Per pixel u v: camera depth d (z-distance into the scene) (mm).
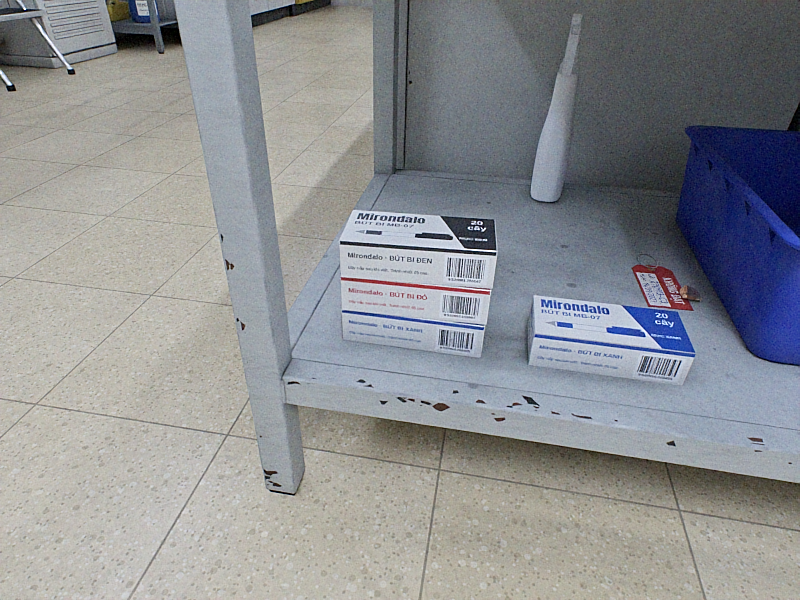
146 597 564
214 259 1157
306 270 1127
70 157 1663
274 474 646
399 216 582
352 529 633
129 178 1532
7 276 1082
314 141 1854
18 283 1061
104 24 3004
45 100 2215
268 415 588
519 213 912
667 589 583
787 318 554
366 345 604
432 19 953
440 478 695
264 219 468
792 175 838
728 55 902
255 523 637
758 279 589
